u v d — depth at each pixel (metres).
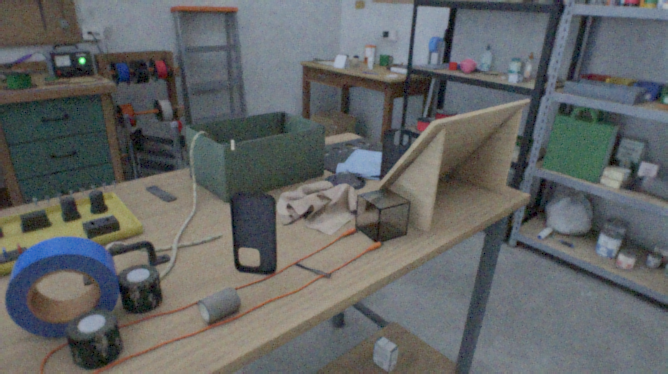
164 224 0.861
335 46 3.725
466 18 2.797
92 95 2.080
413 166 0.856
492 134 1.061
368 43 3.503
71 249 0.533
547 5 2.007
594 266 2.145
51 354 0.534
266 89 3.397
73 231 0.814
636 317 1.922
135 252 0.762
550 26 2.019
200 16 2.845
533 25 2.486
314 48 3.579
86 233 0.787
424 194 0.852
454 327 1.829
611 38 2.201
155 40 2.703
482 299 1.191
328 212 0.932
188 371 0.521
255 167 0.979
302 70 3.573
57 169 2.084
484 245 1.142
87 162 2.169
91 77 2.249
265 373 1.562
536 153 2.230
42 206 0.912
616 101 1.904
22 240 0.776
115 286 0.570
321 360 1.632
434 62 3.071
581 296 2.058
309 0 3.383
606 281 2.183
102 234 0.800
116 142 2.235
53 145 2.037
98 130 2.154
